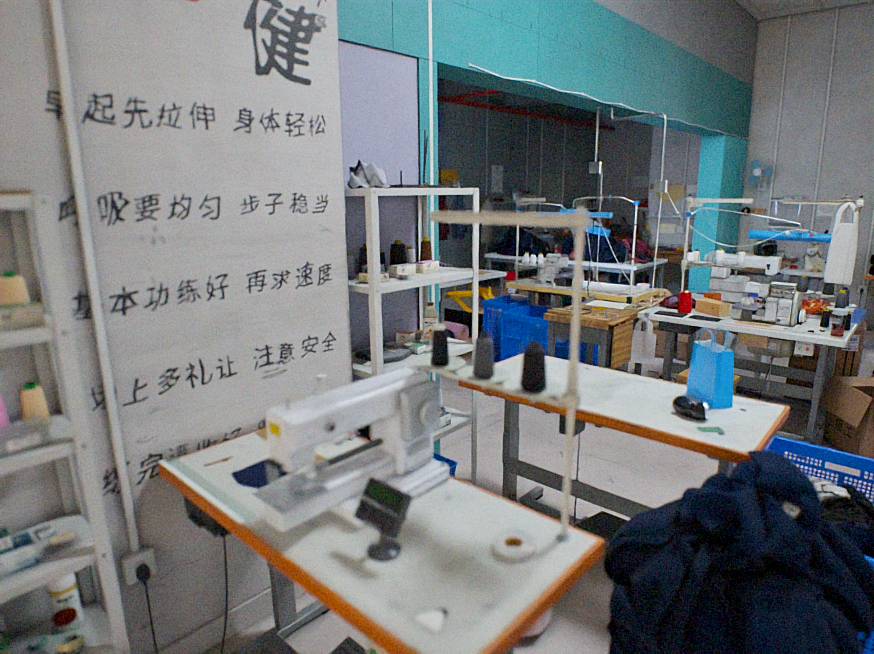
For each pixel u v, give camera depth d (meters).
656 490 2.982
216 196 1.740
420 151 2.765
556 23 3.467
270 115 1.830
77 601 1.513
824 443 3.493
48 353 1.447
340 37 2.319
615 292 4.538
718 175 6.395
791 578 1.328
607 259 6.106
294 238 1.974
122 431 1.634
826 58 6.258
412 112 2.701
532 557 1.249
